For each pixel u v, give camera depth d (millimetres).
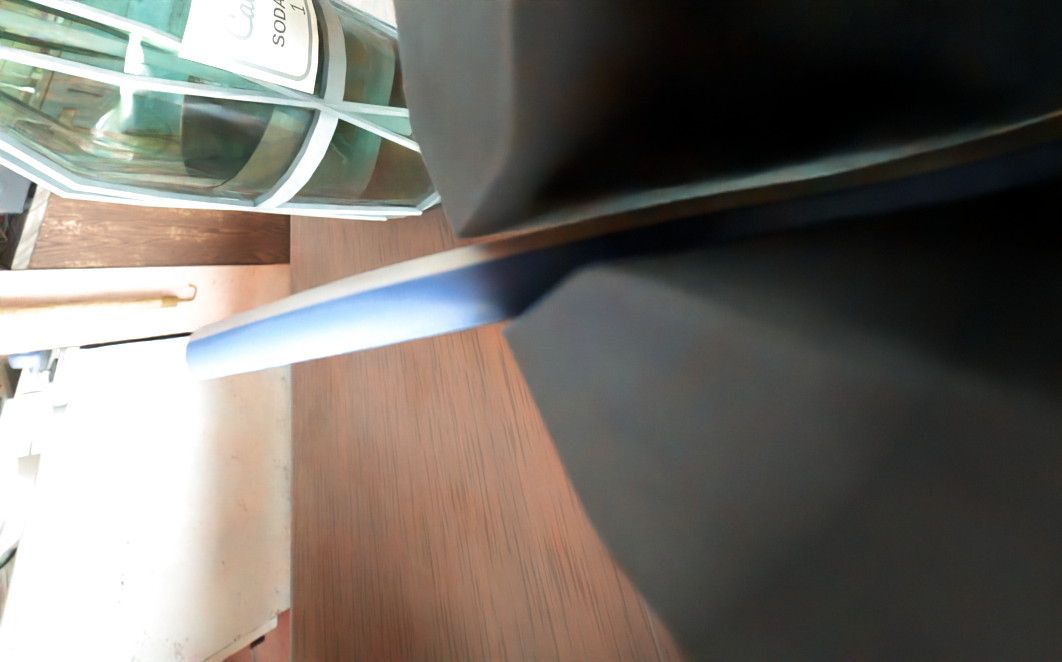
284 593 919
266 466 1004
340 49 130
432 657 134
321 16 136
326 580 171
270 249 1263
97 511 793
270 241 1275
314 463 193
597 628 108
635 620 103
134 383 913
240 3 109
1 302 829
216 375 55
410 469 158
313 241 243
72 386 848
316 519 183
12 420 1089
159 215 1102
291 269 252
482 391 147
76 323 888
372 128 131
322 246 235
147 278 1011
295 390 217
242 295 1139
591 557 113
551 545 120
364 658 150
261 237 1261
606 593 109
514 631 121
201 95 98
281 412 1079
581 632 110
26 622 686
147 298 965
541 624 117
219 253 1159
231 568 881
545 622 116
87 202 1009
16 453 1064
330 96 122
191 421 949
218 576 862
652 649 100
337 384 197
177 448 911
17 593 694
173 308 1018
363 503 169
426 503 150
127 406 889
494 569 129
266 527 951
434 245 180
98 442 836
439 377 160
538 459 129
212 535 885
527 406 135
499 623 124
